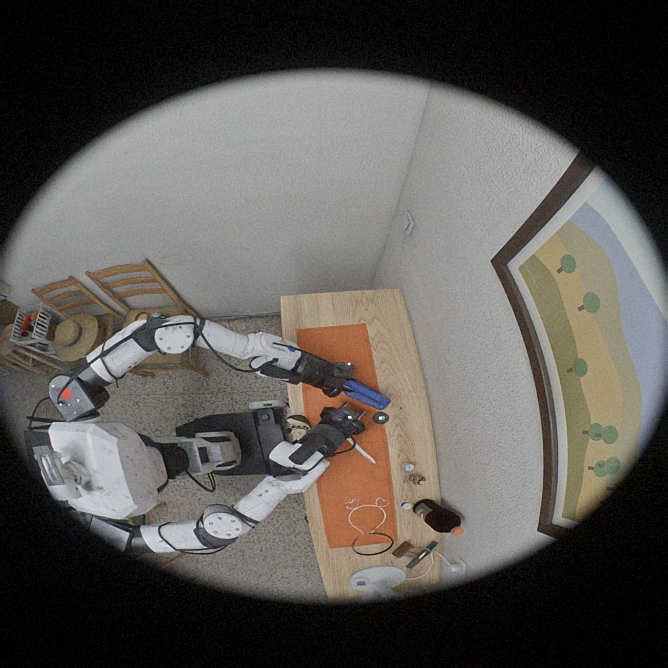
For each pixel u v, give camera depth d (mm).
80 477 335
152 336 523
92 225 823
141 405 1742
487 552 447
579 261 289
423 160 666
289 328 1082
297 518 1475
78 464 355
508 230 441
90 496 344
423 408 972
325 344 1059
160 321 528
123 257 1097
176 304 1521
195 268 1313
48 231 745
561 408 352
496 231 479
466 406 709
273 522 1455
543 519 297
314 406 970
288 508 1505
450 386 807
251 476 1591
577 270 298
